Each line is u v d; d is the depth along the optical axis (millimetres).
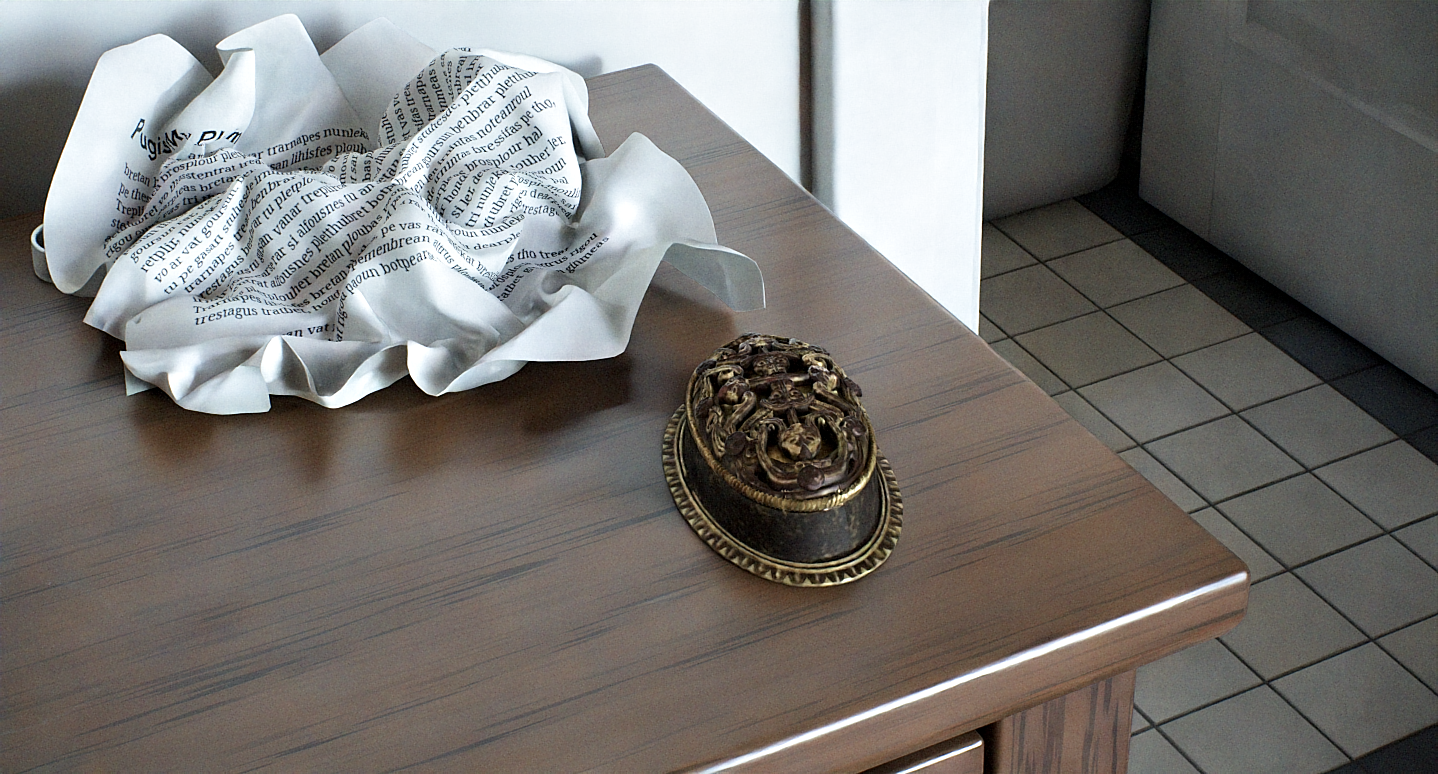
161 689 489
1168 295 2208
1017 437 561
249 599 515
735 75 786
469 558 526
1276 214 2171
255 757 470
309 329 595
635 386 584
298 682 490
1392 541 1872
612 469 554
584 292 597
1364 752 1661
